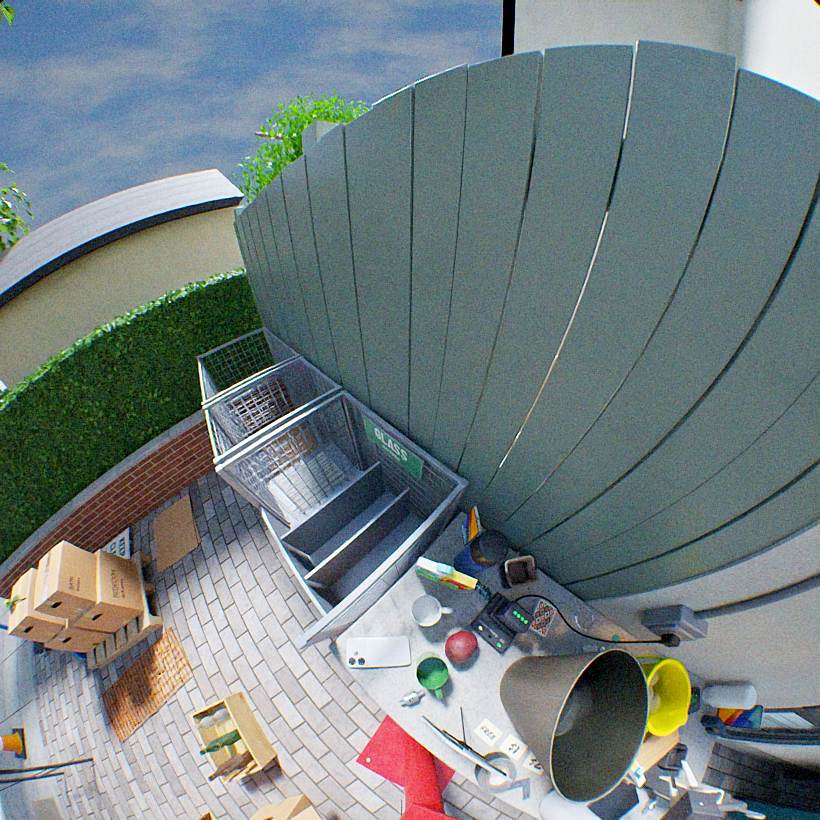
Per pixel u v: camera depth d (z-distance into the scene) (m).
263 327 1.433
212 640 0.757
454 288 0.333
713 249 0.081
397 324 0.478
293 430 1.897
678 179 0.069
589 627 0.399
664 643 0.206
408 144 0.217
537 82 0.082
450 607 0.471
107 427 0.890
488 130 0.151
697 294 0.114
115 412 0.917
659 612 0.256
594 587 0.415
